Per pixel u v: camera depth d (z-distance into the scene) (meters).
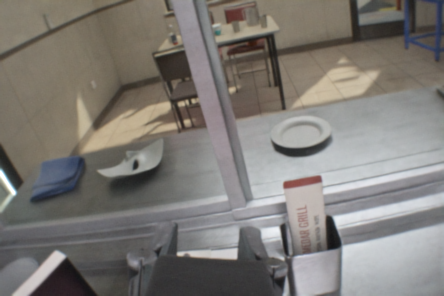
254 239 0.180
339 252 0.395
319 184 0.398
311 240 0.431
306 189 0.401
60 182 0.832
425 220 0.505
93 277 0.572
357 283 0.447
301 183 0.399
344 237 0.527
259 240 0.181
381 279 0.440
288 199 0.409
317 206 0.409
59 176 0.852
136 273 0.143
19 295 0.290
